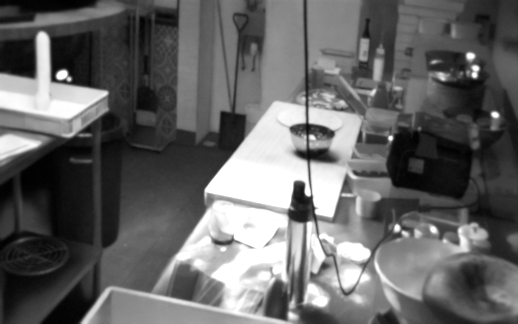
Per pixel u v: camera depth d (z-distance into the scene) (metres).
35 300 2.980
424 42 3.443
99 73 5.809
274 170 2.522
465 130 1.652
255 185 2.382
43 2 4.208
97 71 5.809
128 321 1.582
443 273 1.178
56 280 3.137
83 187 3.872
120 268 3.870
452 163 1.570
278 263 1.953
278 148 2.735
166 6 5.672
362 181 2.402
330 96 3.525
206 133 6.003
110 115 4.150
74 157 3.816
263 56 5.390
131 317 1.578
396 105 3.486
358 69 4.162
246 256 1.960
